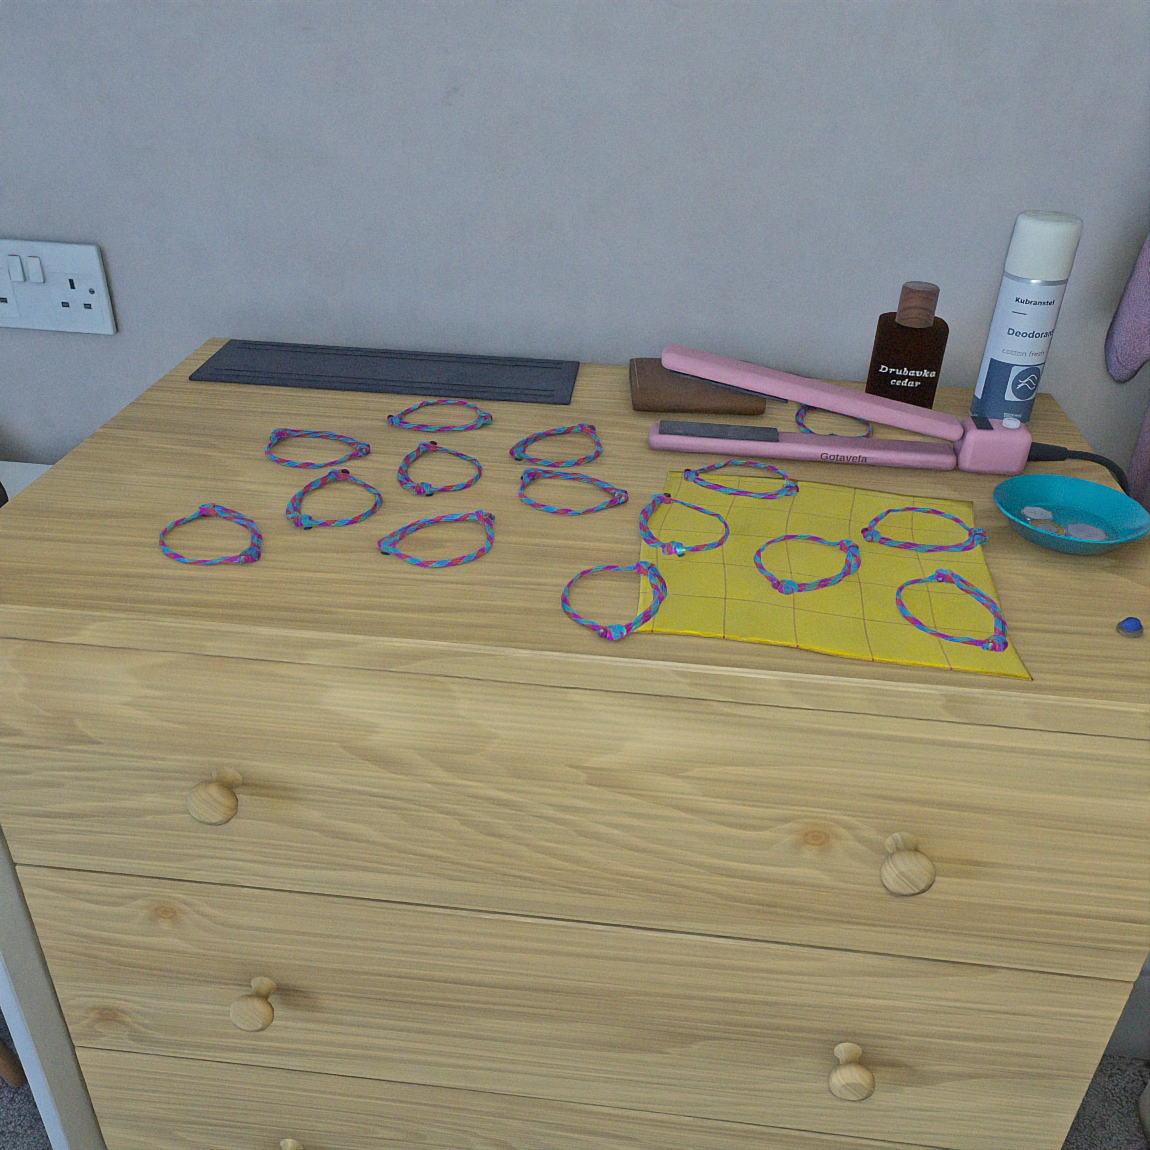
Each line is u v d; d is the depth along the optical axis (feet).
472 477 2.564
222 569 2.165
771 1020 2.464
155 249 3.318
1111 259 3.044
